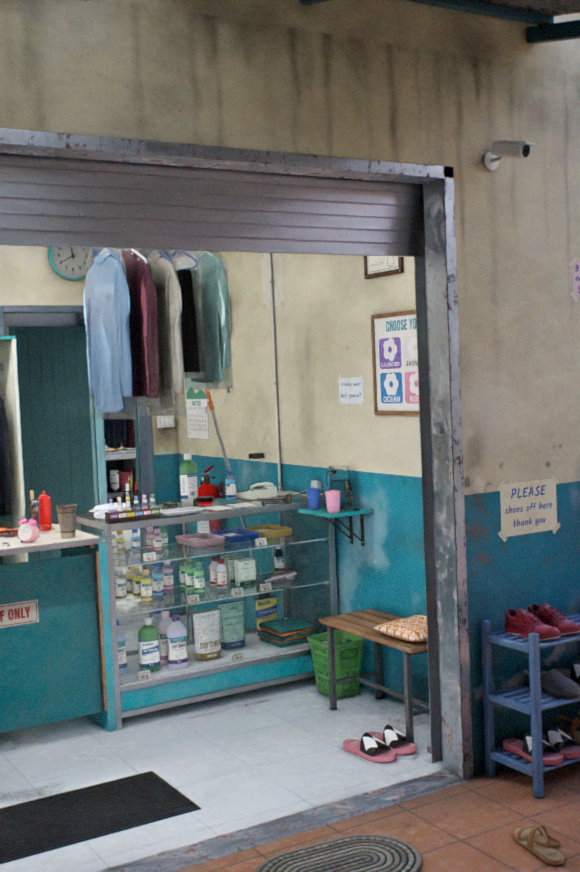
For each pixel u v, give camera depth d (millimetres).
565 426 4247
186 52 3336
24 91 3071
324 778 4083
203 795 3966
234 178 3597
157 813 3799
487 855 3380
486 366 4021
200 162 3421
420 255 4077
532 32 4052
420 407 4115
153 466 6895
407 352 4741
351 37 3659
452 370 3930
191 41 3344
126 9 3228
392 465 4911
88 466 8395
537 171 4130
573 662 4081
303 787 4003
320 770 4168
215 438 6496
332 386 5311
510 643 3876
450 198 3898
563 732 4010
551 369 4198
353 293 5095
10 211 3229
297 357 5587
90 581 4698
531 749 3901
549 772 4048
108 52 3201
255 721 4797
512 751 3995
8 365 5997
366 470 5099
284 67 3523
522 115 4081
